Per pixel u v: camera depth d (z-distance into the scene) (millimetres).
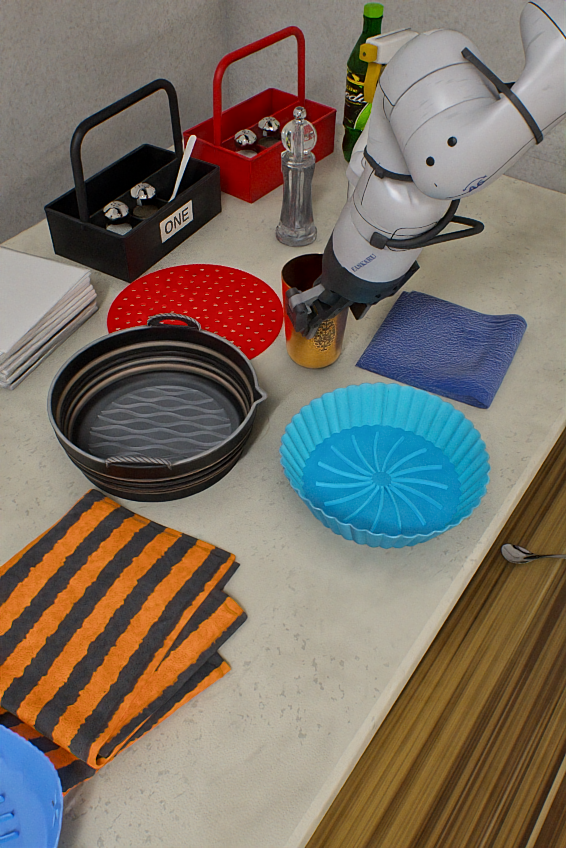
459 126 472
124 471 700
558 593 1033
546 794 854
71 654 619
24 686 596
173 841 541
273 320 951
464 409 845
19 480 768
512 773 869
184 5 1359
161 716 593
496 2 1169
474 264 1039
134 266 993
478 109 473
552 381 878
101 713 581
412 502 751
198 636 636
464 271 1028
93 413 830
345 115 1172
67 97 1232
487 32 1202
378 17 1072
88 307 937
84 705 588
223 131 1214
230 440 720
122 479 709
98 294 984
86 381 825
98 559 682
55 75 1196
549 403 853
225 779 571
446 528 679
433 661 963
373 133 549
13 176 1210
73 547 691
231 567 695
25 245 1060
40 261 936
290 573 696
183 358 858
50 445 802
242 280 1004
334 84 1412
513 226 1107
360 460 789
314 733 595
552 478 1173
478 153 476
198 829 547
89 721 575
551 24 450
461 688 938
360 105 1142
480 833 825
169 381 867
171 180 1099
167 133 1462
